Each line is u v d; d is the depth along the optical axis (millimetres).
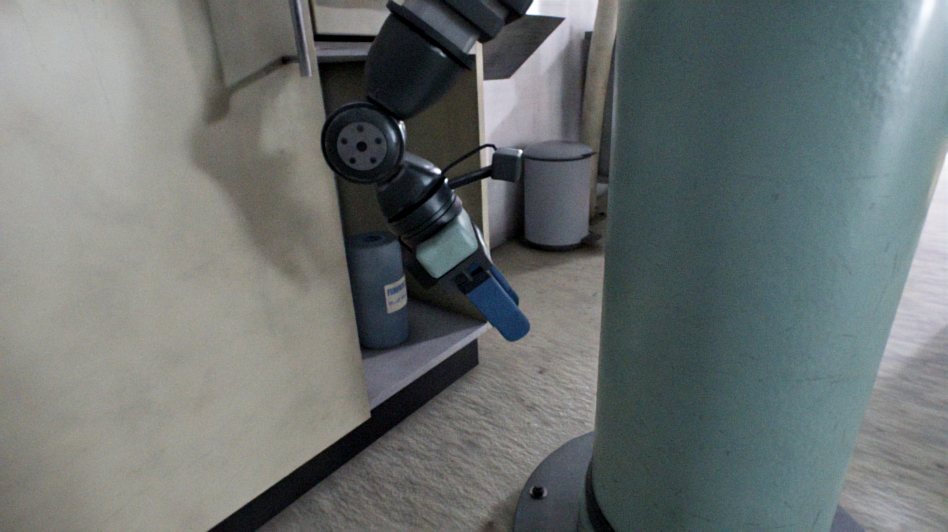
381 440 940
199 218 548
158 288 529
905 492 785
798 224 360
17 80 414
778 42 325
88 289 480
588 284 1564
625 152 444
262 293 627
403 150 406
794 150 343
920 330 1231
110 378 510
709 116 363
